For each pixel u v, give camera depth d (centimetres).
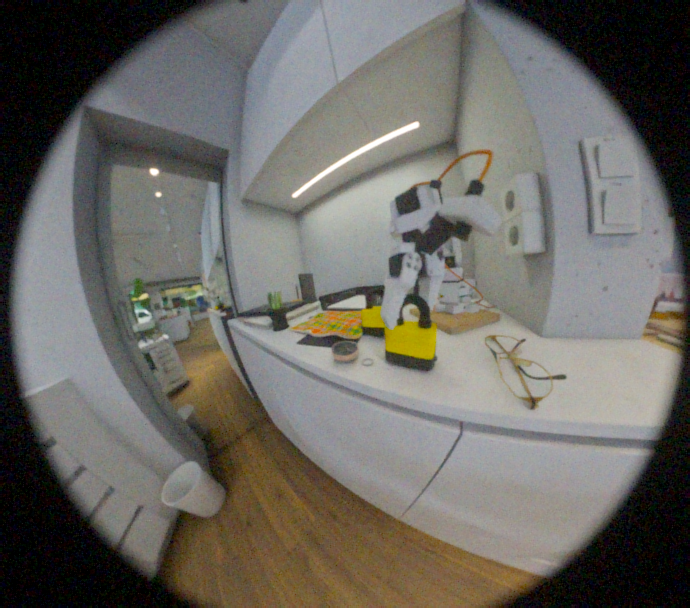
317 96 21.1
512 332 17.4
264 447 67.6
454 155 37.8
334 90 19.2
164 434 30.4
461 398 10.0
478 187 6.3
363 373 16.9
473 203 6.0
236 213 62.3
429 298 15.4
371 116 29.2
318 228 91.2
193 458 38.6
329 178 64.5
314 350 24.7
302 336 32.1
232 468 49.5
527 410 6.1
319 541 23.0
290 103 26.1
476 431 8.8
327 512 34.6
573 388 5.1
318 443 34.2
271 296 36.4
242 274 70.2
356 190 68.6
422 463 13.0
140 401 26.8
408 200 13.1
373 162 54.1
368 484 26.2
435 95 19.1
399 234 15.2
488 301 36.6
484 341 17.6
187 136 29.6
